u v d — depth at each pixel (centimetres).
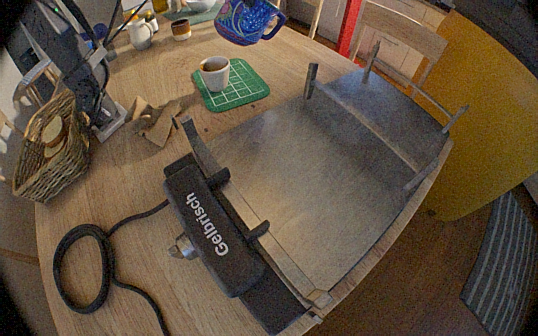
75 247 20.1
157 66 44.5
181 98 37.3
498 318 59.4
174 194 18.5
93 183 26.2
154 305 18.0
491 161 56.2
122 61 47.7
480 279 78.3
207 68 36.3
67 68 18.8
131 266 20.5
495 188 62.4
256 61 45.4
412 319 72.4
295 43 52.3
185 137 32.0
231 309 19.4
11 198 41.1
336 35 207.3
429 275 84.7
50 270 16.9
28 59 160.8
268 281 19.5
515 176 51.3
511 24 26.2
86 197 24.7
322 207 24.2
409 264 89.0
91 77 22.1
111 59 48.9
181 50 49.0
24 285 29.3
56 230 20.6
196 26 59.8
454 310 71.2
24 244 40.1
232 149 28.0
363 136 30.7
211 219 17.5
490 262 83.3
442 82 67.1
